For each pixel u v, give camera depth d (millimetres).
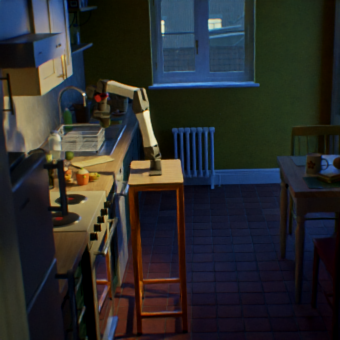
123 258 3970
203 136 5953
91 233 2675
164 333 3470
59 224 2672
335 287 3189
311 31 5621
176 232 4909
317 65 5712
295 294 3720
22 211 1567
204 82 5928
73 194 3066
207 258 4412
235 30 5808
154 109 5889
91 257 2668
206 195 5766
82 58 5729
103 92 3372
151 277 4149
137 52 5731
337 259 3141
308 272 4143
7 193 940
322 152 5961
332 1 5535
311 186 3537
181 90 5825
